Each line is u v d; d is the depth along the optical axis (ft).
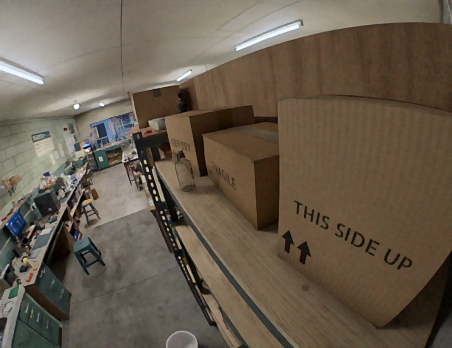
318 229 0.520
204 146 1.523
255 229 0.959
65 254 8.362
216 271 1.916
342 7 2.882
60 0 1.344
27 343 2.088
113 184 17.634
